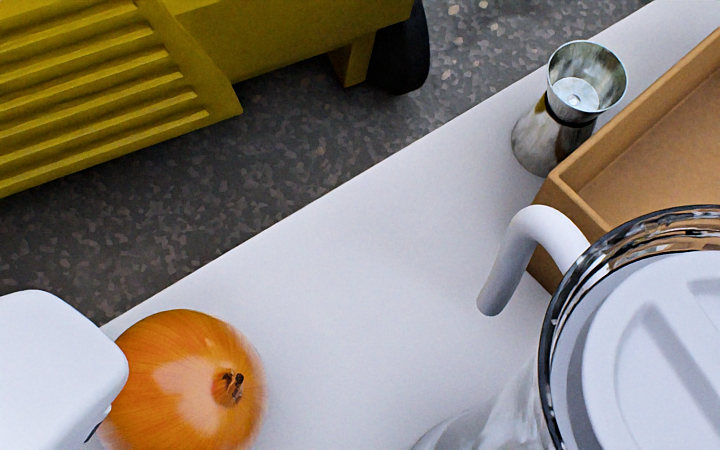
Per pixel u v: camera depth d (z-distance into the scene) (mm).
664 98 580
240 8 1107
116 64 1085
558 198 521
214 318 508
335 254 588
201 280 575
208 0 1075
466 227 601
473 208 606
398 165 611
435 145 618
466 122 625
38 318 311
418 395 564
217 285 575
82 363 306
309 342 569
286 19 1164
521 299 589
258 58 1213
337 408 557
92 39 1043
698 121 635
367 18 1238
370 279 585
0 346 293
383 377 565
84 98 1106
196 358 482
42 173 1162
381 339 573
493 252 597
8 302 309
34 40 1003
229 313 570
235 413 483
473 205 606
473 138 622
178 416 474
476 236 600
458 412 562
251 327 569
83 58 1047
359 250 590
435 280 588
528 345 579
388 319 577
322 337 570
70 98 1085
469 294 587
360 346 570
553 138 588
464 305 584
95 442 539
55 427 282
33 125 1097
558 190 517
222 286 575
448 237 598
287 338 568
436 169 612
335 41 1254
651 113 588
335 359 567
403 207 602
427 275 589
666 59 654
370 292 582
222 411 479
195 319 499
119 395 481
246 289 576
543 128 588
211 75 1151
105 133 1152
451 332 578
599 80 579
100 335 322
